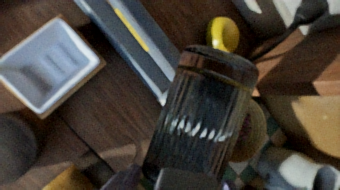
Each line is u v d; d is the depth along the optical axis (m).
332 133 0.540
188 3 0.442
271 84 0.300
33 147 0.309
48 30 0.317
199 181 0.117
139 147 0.408
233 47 0.416
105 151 0.388
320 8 0.294
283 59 0.337
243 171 0.651
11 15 0.341
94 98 0.382
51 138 0.360
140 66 0.362
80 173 0.365
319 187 0.575
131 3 0.301
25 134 0.306
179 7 0.435
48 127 0.358
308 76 0.256
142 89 0.410
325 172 0.567
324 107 0.501
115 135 0.394
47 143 0.358
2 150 0.296
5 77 0.298
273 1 0.400
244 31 0.486
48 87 0.337
